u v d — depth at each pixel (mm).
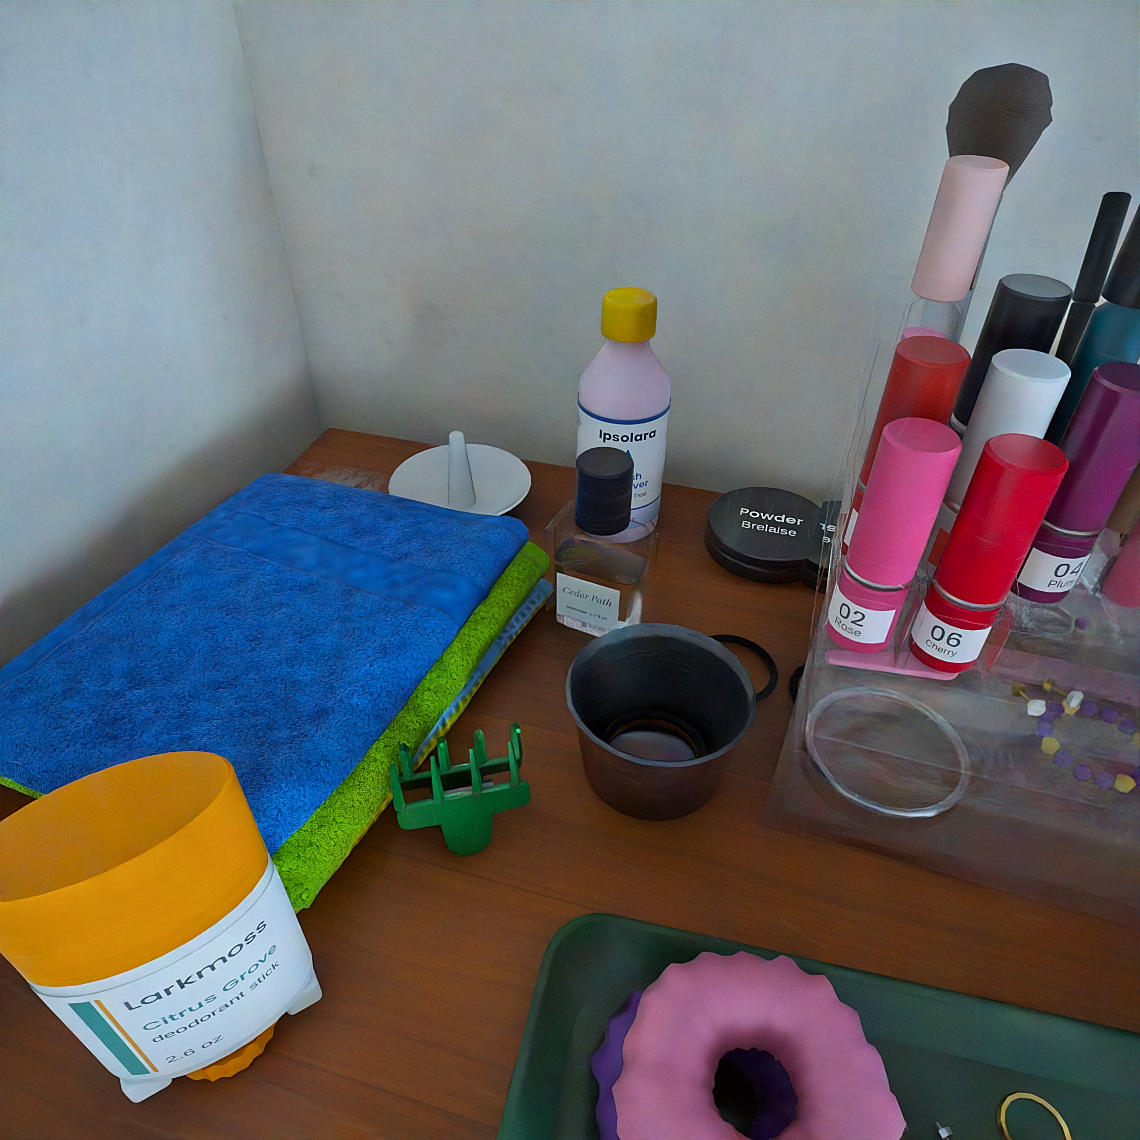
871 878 310
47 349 367
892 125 389
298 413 571
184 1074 245
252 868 218
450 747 355
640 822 327
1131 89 356
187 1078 255
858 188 409
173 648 337
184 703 315
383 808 327
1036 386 225
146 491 443
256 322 507
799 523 455
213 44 429
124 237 397
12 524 366
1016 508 217
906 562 240
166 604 357
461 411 559
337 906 299
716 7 379
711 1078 217
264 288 508
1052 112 369
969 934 294
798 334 463
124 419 418
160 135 406
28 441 366
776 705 375
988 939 293
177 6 402
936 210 239
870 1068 214
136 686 321
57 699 315
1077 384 254
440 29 417
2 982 277
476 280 497
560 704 374
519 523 404
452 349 531
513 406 545
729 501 471
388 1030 267
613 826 326
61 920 184
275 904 234
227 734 303
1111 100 360
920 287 251
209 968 221
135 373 420
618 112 418
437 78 432
